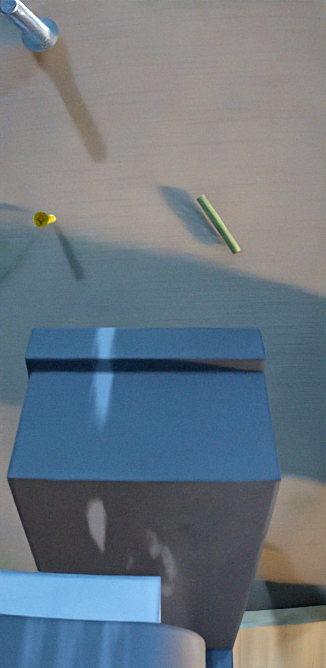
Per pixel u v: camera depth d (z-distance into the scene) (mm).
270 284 241
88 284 251
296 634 262
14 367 264
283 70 220
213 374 62
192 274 244
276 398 252
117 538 58
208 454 54
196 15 219
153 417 58
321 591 271
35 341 64
